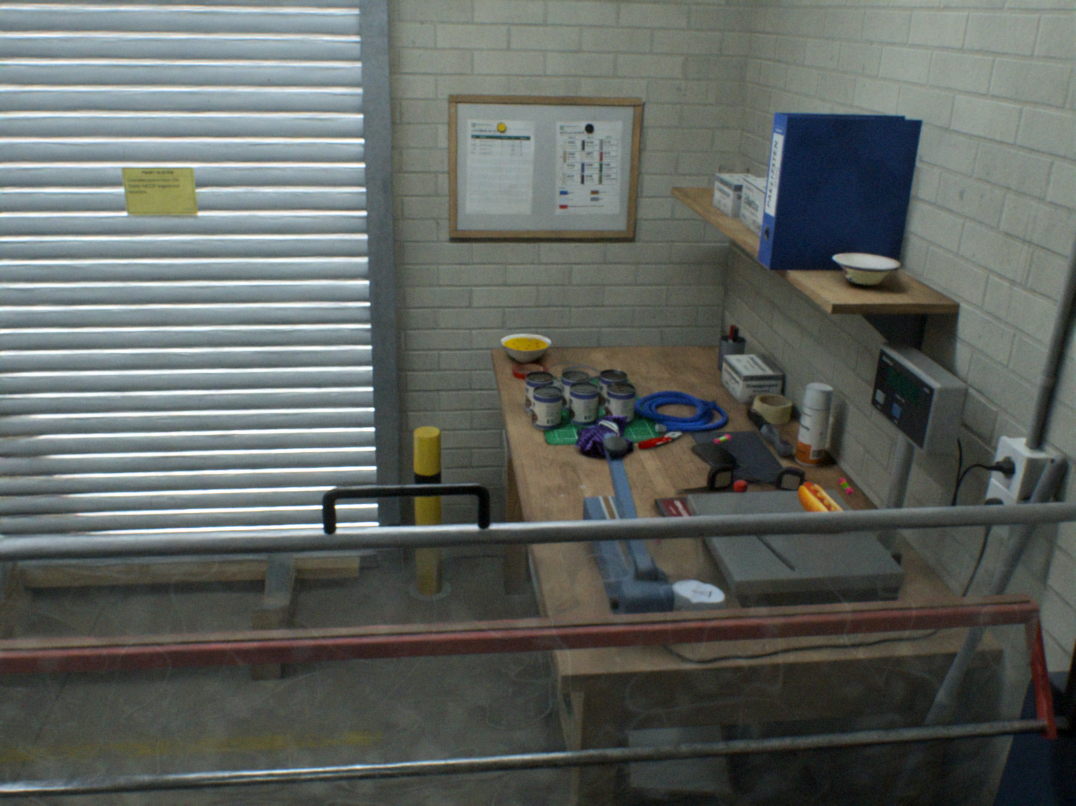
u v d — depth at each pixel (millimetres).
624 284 3143
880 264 1883
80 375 3014
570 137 2930
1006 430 1640
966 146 1743
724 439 2408
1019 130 1583
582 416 2470
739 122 2981
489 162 2932
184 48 2673
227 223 2874
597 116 2915
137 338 2977
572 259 3091
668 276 3150
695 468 2278
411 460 3301
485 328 3148
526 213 3005
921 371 1678
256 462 3181
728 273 3139
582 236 3047
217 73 2710
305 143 2821
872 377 2138
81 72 2667
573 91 2890
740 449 2374
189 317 2970
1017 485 1541
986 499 1629
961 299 1772
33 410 3028
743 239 2223
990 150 1668
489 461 3336
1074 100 1443
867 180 1905
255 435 3154
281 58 2717
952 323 1805
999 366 1657
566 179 2978
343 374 3101
